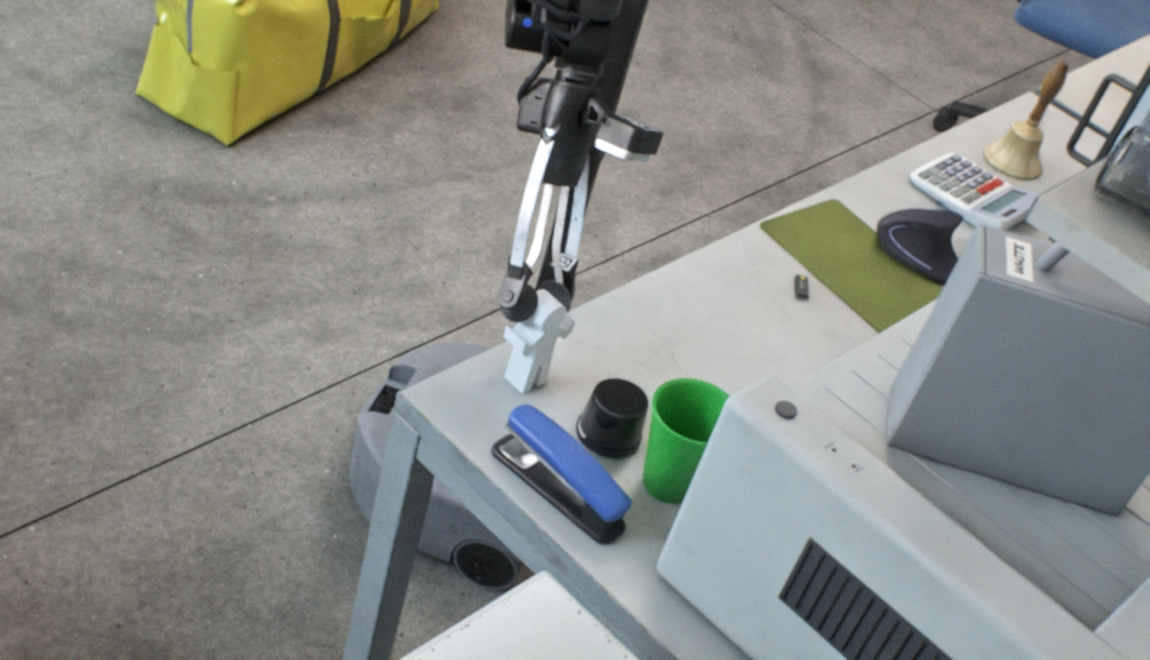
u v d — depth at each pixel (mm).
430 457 1403
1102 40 3007
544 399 1437
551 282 1432
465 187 2926
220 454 2276
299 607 2098
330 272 2648
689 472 1325
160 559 2107
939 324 1154
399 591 1596
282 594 2109
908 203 1843
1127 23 3074
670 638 1253
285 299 2569
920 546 1068
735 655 1255
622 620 1274
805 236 1734
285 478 2269
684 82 3413
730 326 1584
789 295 1648
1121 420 1138
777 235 1722
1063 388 1130
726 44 3590
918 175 1871
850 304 1654
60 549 2083
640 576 1297
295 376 2436
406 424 1411
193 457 2260
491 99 3182
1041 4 3058
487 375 1444
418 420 1392
